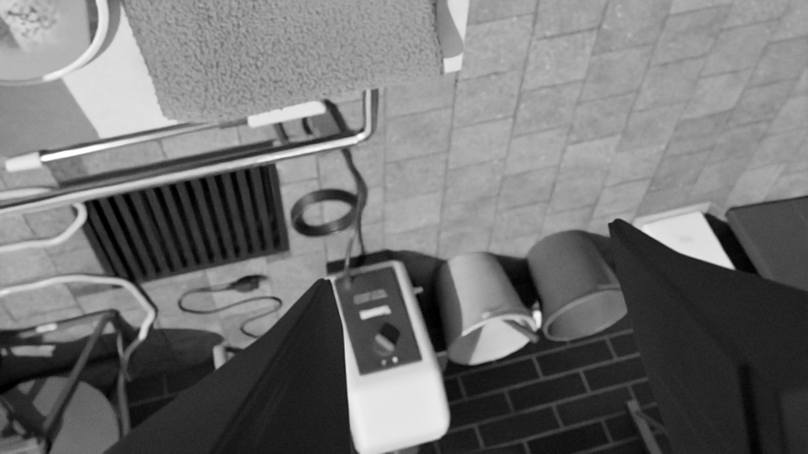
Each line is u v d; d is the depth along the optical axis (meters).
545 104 2.007
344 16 0.538
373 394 2.093
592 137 2.177
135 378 2.558
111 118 0.583
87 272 2.050
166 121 0.600
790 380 0.089
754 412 0.097
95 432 2.043
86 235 1.930
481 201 2.283
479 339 2.578
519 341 2.530
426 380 2.116
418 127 1.945
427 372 2.120
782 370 0.092
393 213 2.211
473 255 2.487
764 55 2.090
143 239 2.203
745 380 0.097
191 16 0.503
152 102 0.582
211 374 0.131
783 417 0.089
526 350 2.637
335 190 2.043
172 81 0.528
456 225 2.349
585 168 2.291
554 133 2.116
